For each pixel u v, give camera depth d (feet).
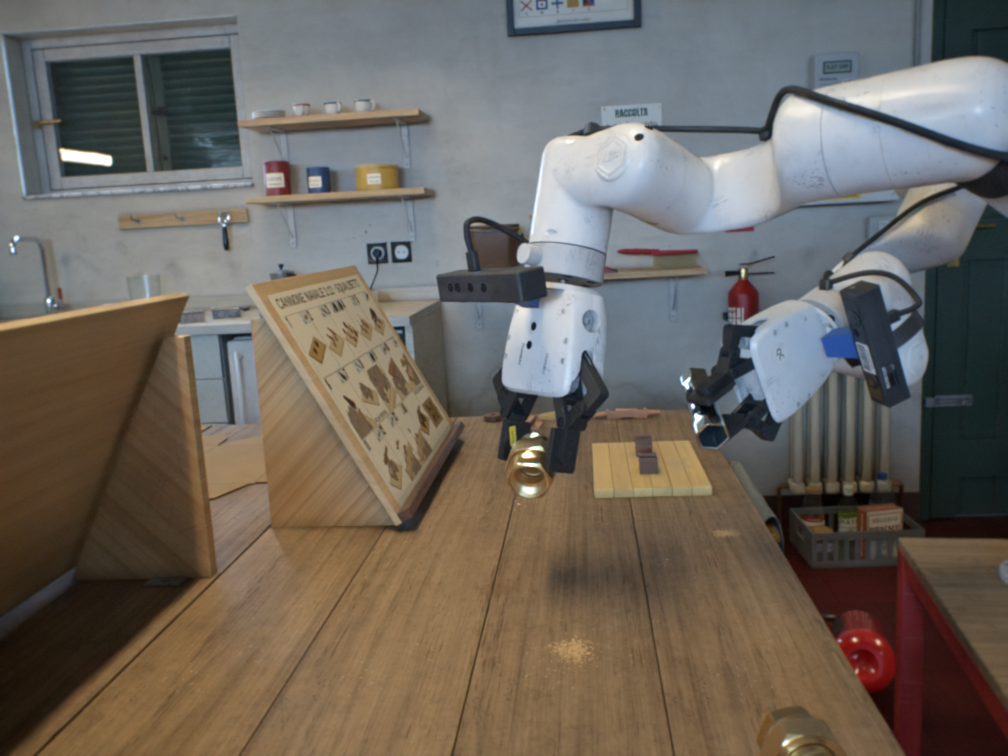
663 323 10.472
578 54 10.021
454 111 10.249
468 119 10.252
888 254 3.140
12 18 10.499
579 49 10.011
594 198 2.530
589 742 1.975
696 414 2.763
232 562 3.212
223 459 4.681
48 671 2.446
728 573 2.864
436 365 10.172
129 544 3.066
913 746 4.298
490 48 10.092
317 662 2.414
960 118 1.908
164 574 3.074
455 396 10.846
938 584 3.685
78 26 10.449
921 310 10.192
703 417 2.714
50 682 2.383
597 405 2.542
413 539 3.338
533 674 2.288
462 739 2.013
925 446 10.462
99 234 10.872
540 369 2.639
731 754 1.904
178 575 3.070
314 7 10.179
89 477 2.919
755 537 3.169
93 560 3.088
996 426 10.422
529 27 9.929
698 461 4.048
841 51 9.778
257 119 9.809
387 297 10.655
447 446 4.369
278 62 10.323
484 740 2.005
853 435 10.121
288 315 3.474
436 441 4.429
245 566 3.154
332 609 2.755
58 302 11.072
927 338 10.241
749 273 10.045
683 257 9.992
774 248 10.211
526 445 2.660
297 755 1.986
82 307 11.009
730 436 2.783
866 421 10.081
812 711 2.050
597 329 2.619
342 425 3.385
